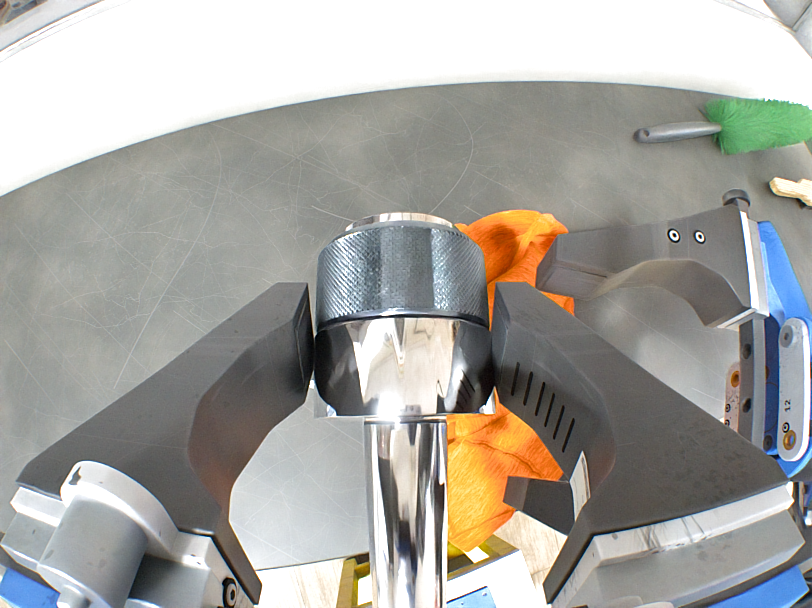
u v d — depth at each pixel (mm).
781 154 543
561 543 1143
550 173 454
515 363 104
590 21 412
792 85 540
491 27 410
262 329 97
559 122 482
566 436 88
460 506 326
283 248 399
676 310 416
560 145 470
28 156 365
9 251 369
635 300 415
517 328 100
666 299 419
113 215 395
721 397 389
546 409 97
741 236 129
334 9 350
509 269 393
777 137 474
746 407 124
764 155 531
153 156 421
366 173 432
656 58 481
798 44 507
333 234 407
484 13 389
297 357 106
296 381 108
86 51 309
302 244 401
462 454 343
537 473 342
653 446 63
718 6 465
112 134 402
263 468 336
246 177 420
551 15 400
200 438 72
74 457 58
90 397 335
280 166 427
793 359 108
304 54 396
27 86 293
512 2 378
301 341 109
